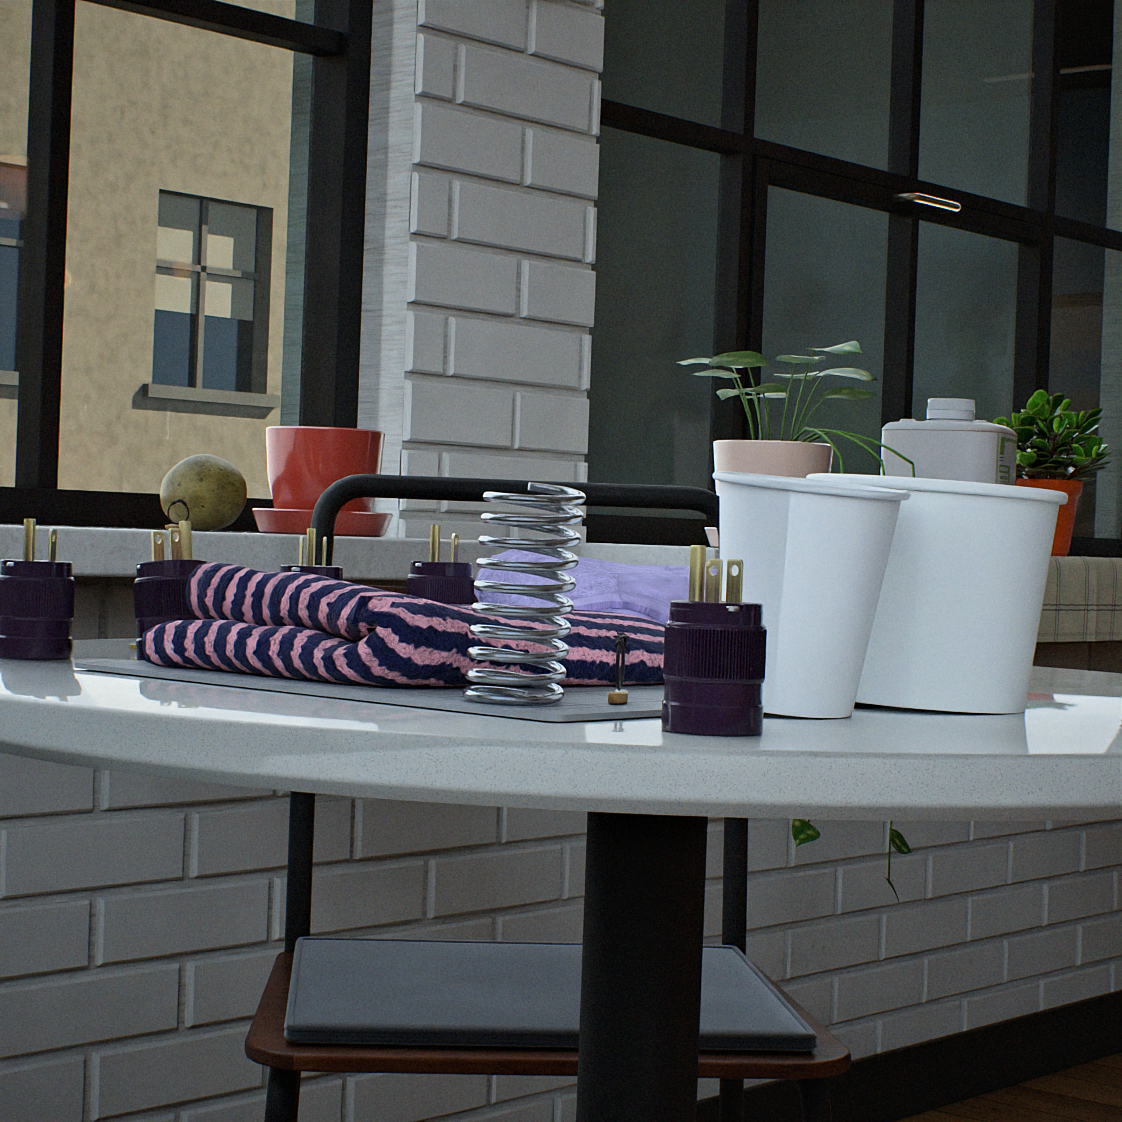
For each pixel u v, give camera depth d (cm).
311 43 245.9
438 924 253.7
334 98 249.8
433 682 95.0
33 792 211.8
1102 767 80.2
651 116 288.8
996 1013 342.3
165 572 108.9
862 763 77.6
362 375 251.2
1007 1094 338.5
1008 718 95.4
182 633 101.5
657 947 110.3
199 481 210.0
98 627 217.1
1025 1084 345.2
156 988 223.5
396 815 247.0
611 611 117.2
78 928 216.0
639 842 110.2
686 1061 111.3
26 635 109.5
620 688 91.3
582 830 270.0
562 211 263.8
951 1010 333.1
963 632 96.1
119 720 83.7
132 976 221.3
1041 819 79.9
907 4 333.5
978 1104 331.8
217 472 210.5
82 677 99.3
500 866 259.7
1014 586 96.8
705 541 298.5
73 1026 216.2
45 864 213.2
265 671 98.6
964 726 90.3
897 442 307.5
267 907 233.8
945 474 304.7
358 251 250.6
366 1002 163.8
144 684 96.5
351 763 79.1
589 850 112.2
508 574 126.4
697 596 83.7
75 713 85.2
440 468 251.4
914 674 96.3
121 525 228.1
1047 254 361.9
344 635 96.9
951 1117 323.6
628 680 101.7
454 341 251.2
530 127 260.3
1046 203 362.9
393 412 247.8
